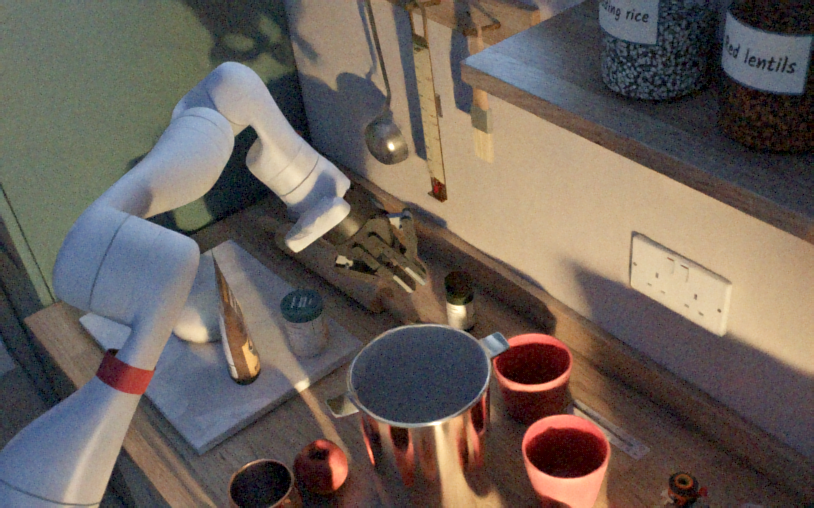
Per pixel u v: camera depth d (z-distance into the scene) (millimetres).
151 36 1584
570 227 1359
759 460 1243
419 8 1365
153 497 1778
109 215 817
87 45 1524
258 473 1259
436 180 1472
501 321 1531
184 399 1446
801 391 1152
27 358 2486
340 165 1829
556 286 1457
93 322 1609
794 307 1097
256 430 1406
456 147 1494
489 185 1471
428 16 1357
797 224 773
